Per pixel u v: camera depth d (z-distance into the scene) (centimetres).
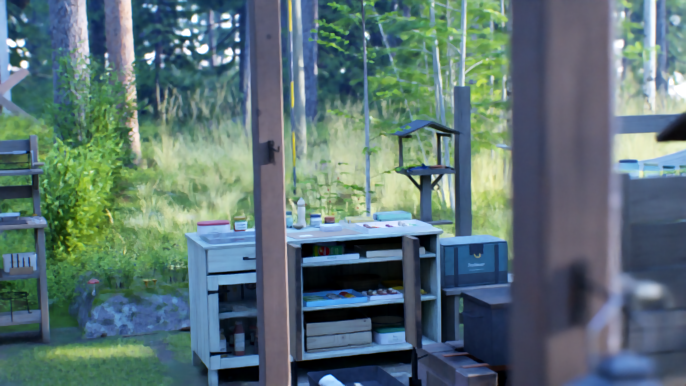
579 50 133.8
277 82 412.0
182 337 745.5
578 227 136.0
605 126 135.9
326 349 651.5
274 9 409.2
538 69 133.6
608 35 134.9
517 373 143.3
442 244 676.5
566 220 135.4
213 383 623.9
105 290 764.6
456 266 677.0
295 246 465.9
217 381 624.6
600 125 135.7
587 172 135.7
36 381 644.9
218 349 620.8
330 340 651.8
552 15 132.3
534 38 134.1
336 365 665.8
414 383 490.3
